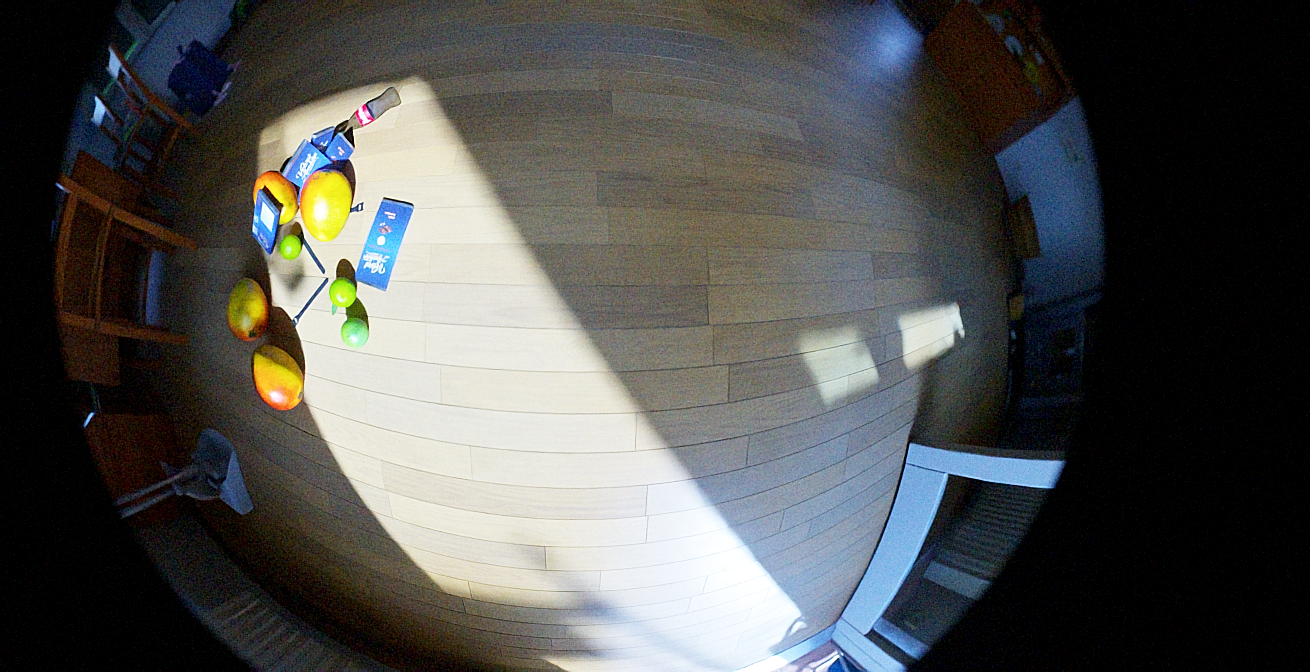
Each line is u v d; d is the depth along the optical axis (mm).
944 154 655
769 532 373
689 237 517
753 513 389
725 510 395
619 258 506
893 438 404
